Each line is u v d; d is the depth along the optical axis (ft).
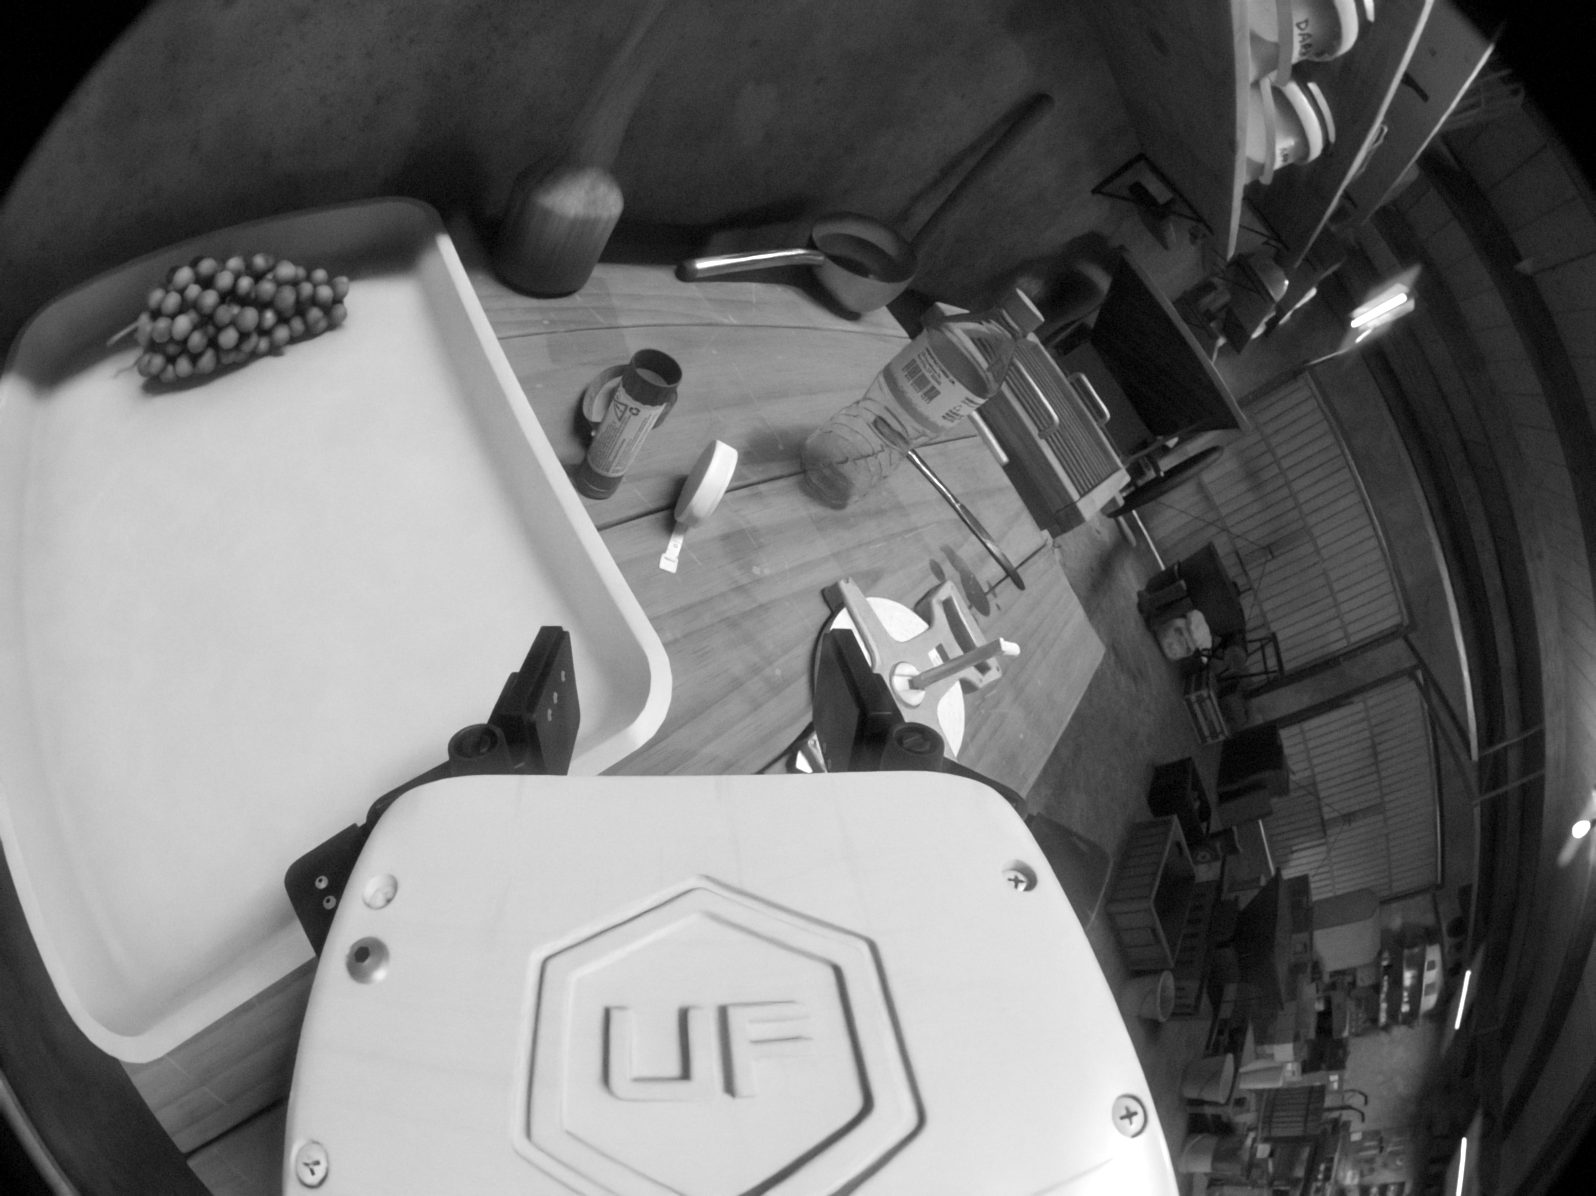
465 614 0.730
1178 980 5.802
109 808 0.296
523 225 0.831
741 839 0.216
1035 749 1.504
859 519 1.378
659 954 0.169
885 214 1.921
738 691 0.991
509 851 0.192
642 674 0.772
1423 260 3.017
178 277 0.332
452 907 0.165
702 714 0.932
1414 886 9.912
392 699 0.627
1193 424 3.135
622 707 0.783
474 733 0.320
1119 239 3.027
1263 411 10.292
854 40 0.932
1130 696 8.821
